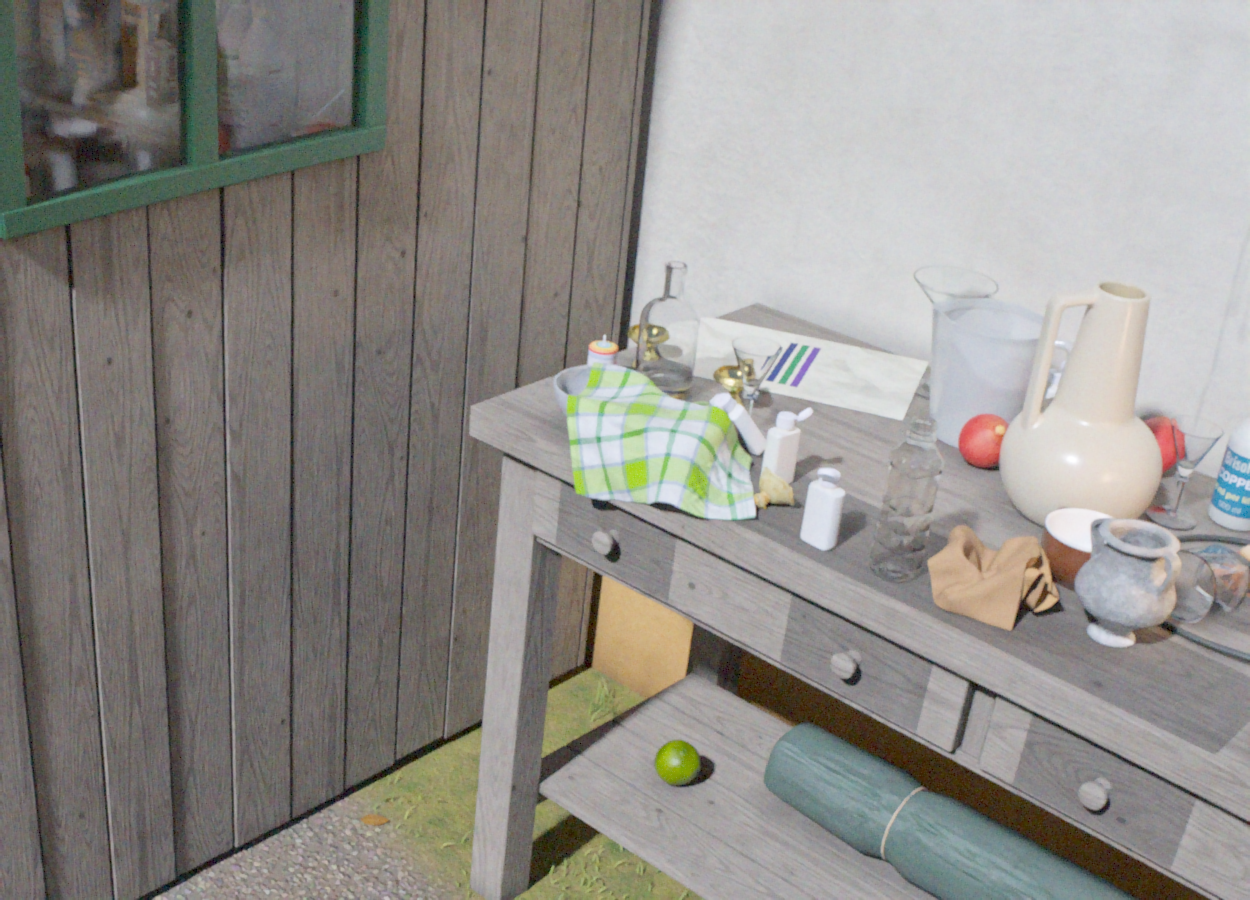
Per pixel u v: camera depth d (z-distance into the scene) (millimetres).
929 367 2419
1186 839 1657
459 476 2763
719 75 2571
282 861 2776
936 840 2301
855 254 2493
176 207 2149
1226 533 1990
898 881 2401
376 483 2629
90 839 2539
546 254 2670
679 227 2742
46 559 2253
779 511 2019
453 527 2803
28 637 2290
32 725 2362
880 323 2502
